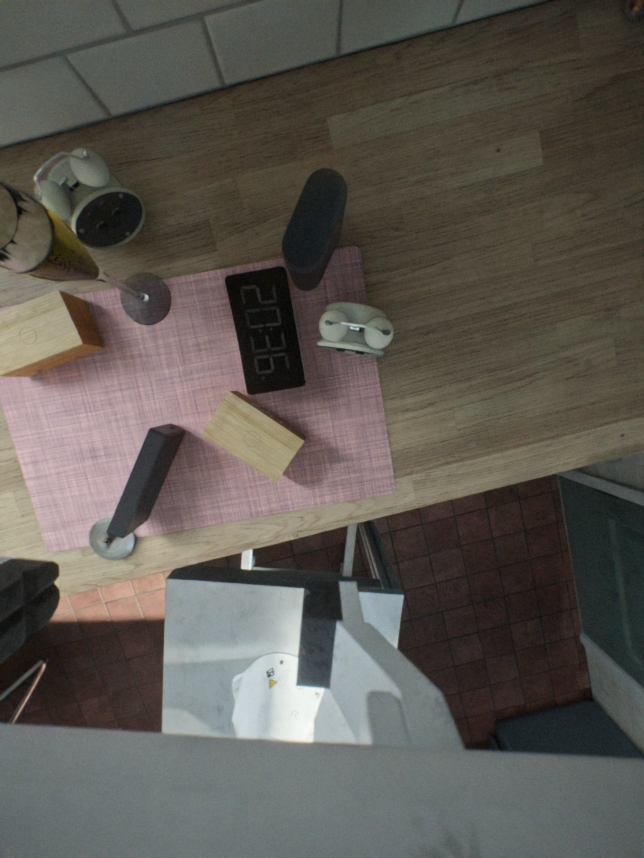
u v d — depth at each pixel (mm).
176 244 419
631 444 468
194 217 415
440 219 422
